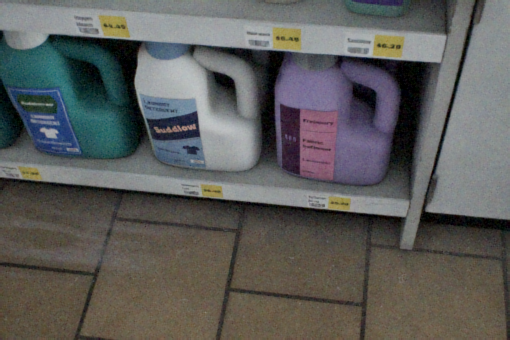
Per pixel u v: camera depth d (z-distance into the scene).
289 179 1.029
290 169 1.012
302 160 0.985
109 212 1.157
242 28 0.774
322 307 1.045
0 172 1.082
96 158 1.059
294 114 0.910
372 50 0.772
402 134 1.070
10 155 1.074
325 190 1.015
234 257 1.100
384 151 0.953
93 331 1.037
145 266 1.096
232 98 0.989
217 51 0.900
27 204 1.172
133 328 1.037
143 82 0.910
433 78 0.842
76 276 1.091
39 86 0.936
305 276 1.076
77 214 1.157
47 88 0.937
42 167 1.054
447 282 1.061
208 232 1.128
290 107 0.902
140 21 0.787
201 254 1.105
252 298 1.058
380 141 0.945
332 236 1.115
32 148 1.081
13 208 1.169
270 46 0.789
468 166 0.912
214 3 0.793
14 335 1.038
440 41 0.749
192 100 0.919
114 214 1.155
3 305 1.066
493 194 0.952
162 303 1.059
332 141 0.939
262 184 1.026
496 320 1.023
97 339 1.029
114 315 1.050
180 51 0.880
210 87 0.944
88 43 0.923
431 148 0.893
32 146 1.083
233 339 1.021
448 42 0.750
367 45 0.768
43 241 1.130
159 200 1.167
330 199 1.014
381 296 1.052
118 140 1.024
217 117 0.964
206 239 1.120
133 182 1.052
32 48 0.907
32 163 1.058
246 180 1.031
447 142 0.880
